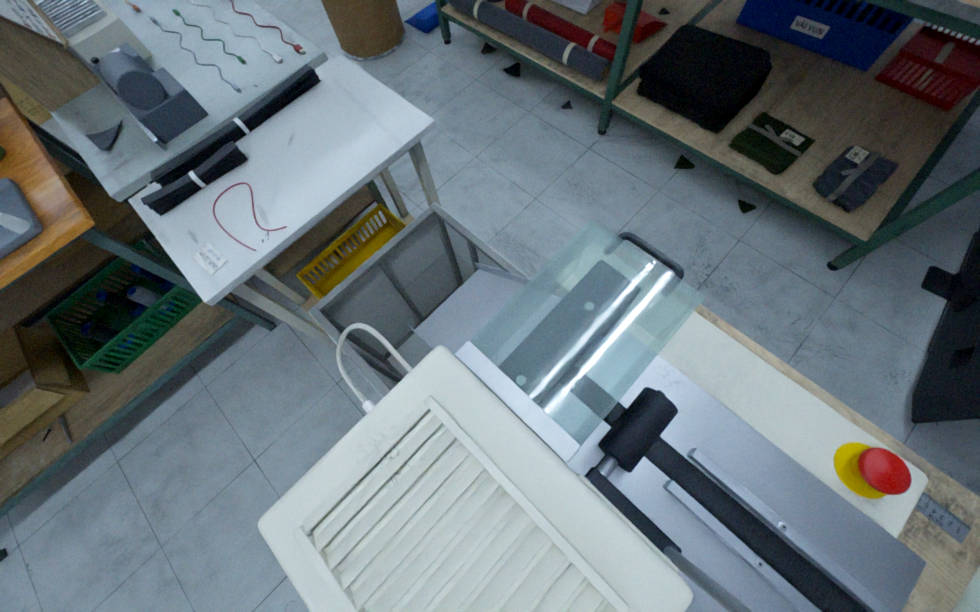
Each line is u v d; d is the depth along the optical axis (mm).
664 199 1668
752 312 1438
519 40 1835
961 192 1039
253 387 1499
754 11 1697
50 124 2250
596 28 1848
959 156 1621
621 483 346
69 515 1372
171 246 797
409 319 1381
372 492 218
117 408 1291
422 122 873
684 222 1615
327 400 1452
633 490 343
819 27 1587
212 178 854
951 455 1204
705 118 1518
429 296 1380
